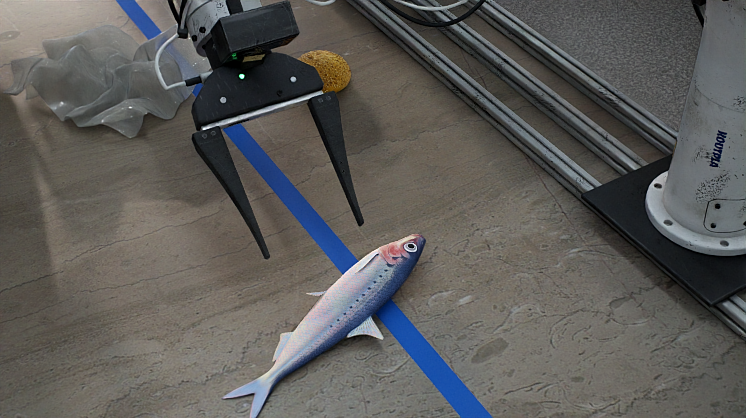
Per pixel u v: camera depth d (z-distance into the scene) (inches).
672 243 36.54
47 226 39.10
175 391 32.84
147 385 33.04
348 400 32.49
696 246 36.00
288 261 37.47
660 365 33.49
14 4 52.44
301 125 44.04
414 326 34.92
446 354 33.94
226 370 33.50
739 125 32.83
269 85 35.87
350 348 34.18
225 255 37.75
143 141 43.25
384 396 32.61
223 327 34.97
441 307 35.61
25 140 43.38
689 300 35.76
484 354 33.93
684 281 35.09
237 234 38.64
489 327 34.86
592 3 108.01
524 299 35.87
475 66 47.53
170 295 36.18
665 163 40.12
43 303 35.93
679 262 35.78
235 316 35.36
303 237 38.48
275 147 42.84
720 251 35.82
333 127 36.30
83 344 34.43
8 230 38.94
